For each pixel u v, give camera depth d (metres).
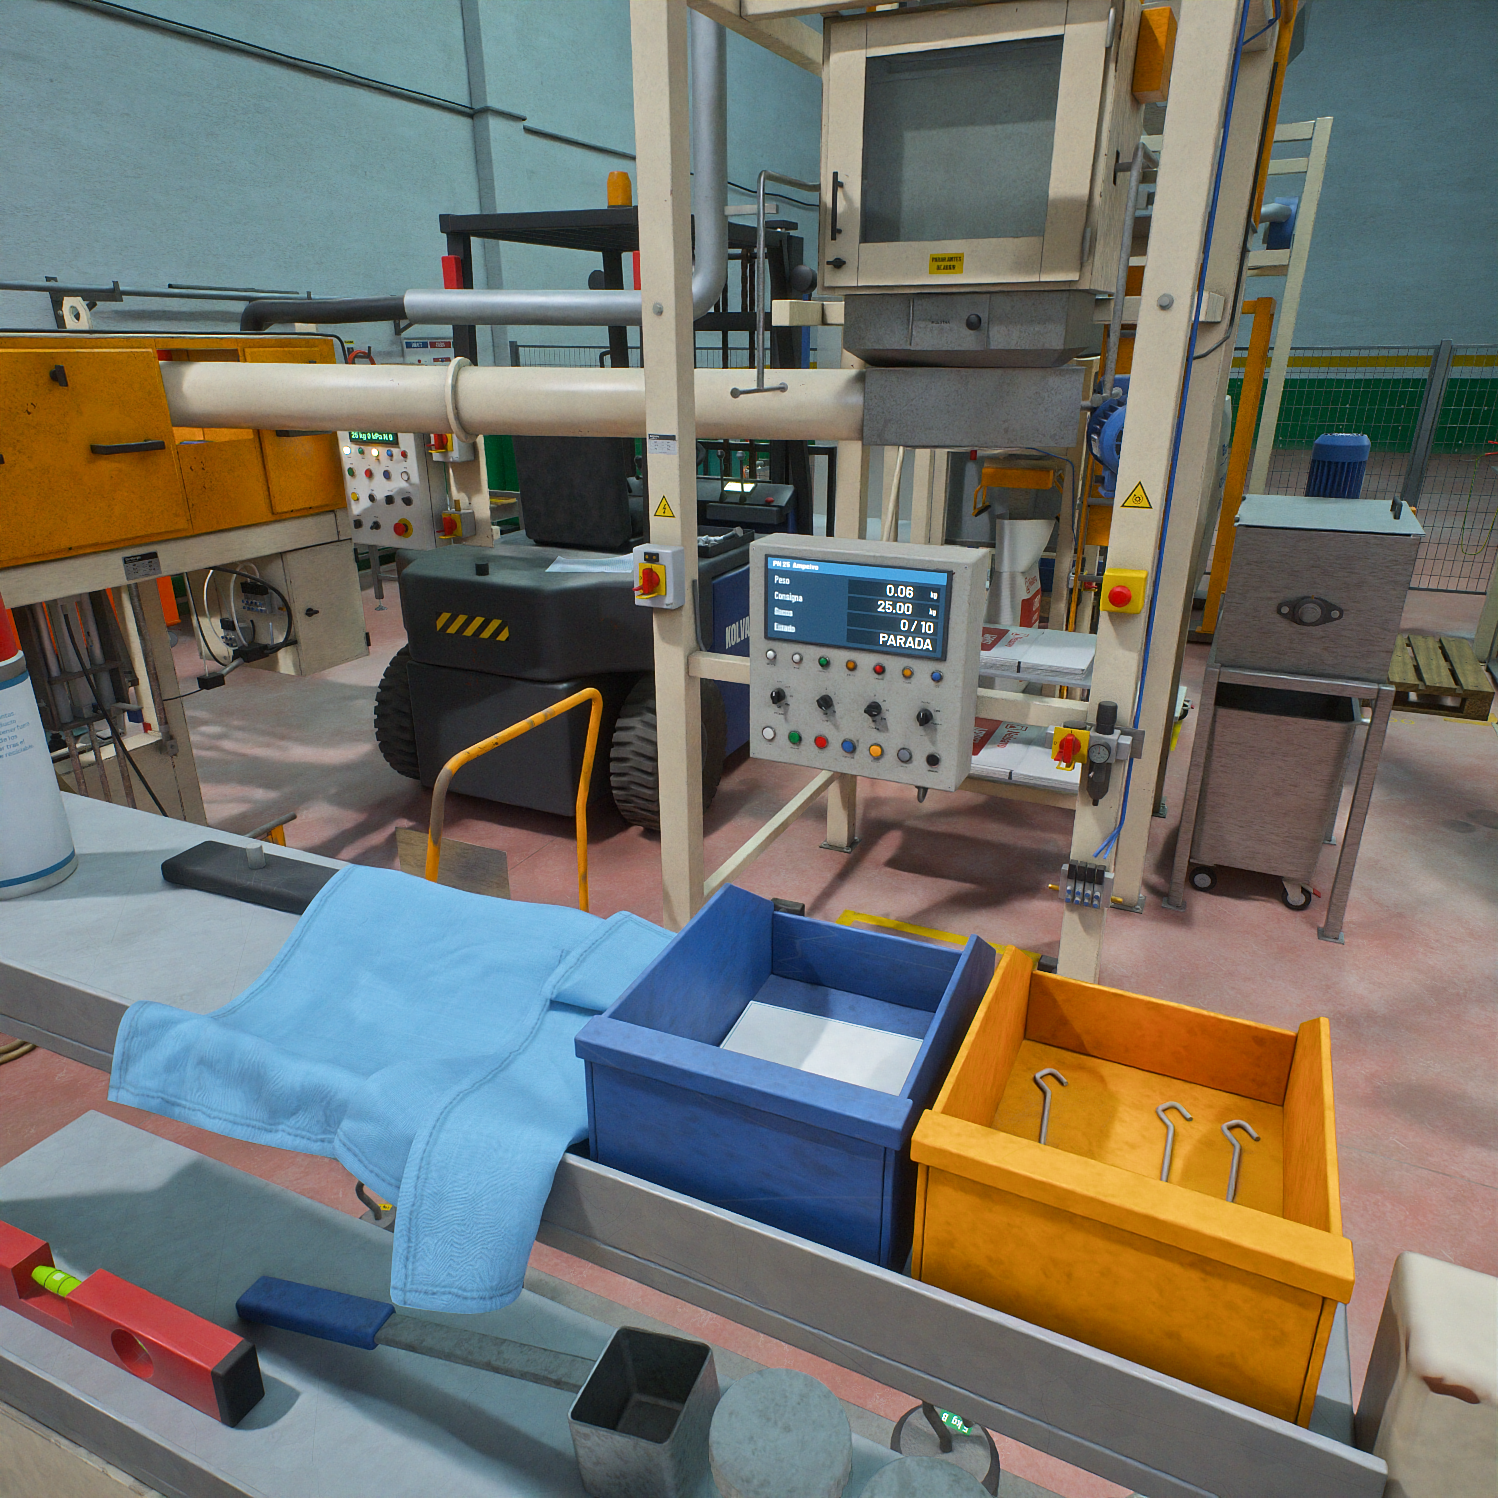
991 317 2.366
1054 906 3.455
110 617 2.986
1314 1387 0.276
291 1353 0.645
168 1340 0.609
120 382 2.721
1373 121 14.631
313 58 7.249
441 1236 0.356
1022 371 2.543
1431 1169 2.396
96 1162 0.793
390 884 0.530
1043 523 4.619
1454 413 15.279
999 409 2.581
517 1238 0.353
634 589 2.322
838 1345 0.331
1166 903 3.464
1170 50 2.278
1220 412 3.579
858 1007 0.481
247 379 2.851
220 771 4.515
